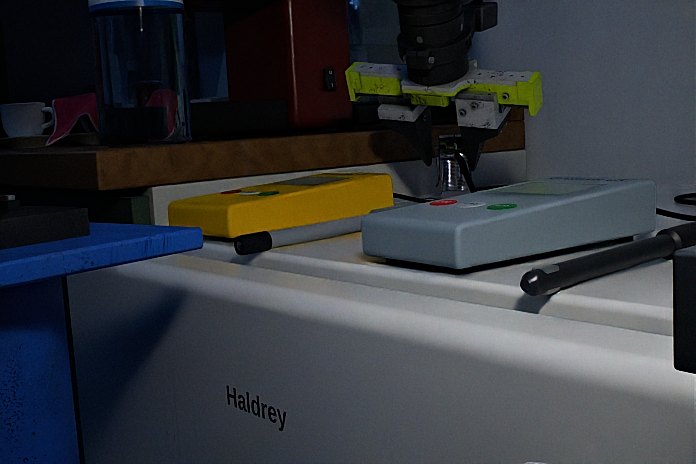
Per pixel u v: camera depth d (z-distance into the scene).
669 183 0.976
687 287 0.211
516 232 0.485
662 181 0.982
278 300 0.478
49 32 1.528
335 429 0.448
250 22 1.031
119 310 0.632
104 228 0.516
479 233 0.469
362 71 0.848
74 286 0.692
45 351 0.465
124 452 0.657
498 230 0.477
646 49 0.978
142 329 0.607
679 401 0.296
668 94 0.964
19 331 0.446
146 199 0.795
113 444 0.671
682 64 0.947
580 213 0.514
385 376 0.413
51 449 0.467
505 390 0.356
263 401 0.498
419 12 0.758
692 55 0.937
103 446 0.687
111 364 0.655
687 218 0.606
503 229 0.479
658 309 0.372
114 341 0.646
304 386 0.465
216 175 0.837
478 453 0.372
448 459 0.386
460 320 0.387
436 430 0.390
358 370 0.428
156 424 0.608
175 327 0.569
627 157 1.013
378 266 0.514
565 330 0.359
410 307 0.418
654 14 0.965
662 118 0.973
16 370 0.445
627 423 0.313
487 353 0.362
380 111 0.851
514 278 0.454
